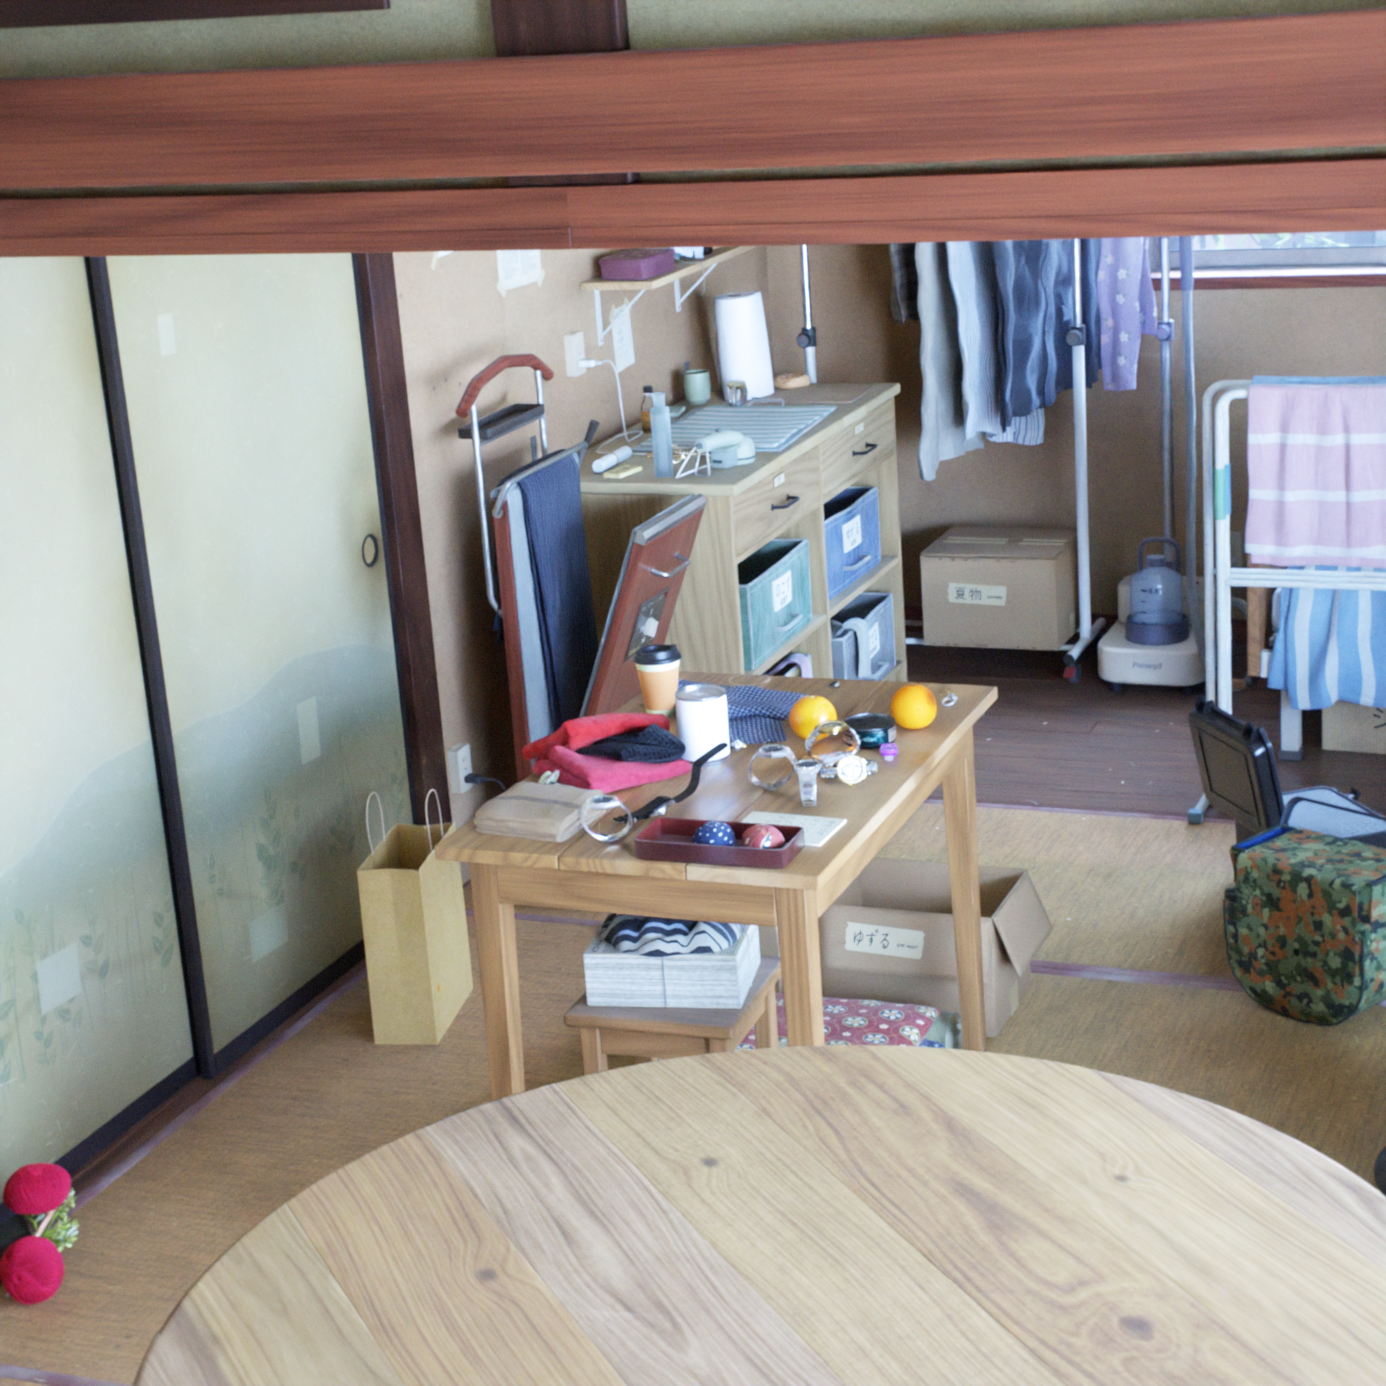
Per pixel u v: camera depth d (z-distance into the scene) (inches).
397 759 211.08
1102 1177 101.88
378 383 204.07
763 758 161.39
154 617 178.50
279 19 77.50
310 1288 98.03
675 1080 112.79
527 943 208.06
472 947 208.09
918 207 70.88
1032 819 227.19
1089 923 203.90
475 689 222.28
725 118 71.83
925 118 69.69
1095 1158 103.40
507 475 210.72
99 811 176.14
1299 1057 178.80
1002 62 68.48
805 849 145.48
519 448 227.92
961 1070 111.77
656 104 72.48
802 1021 145.96
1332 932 179.07
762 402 252.90
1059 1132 105.71
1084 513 263.54
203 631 184.18
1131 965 195.54
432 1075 185.70
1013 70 68.43
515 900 150.92
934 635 267.97
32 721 168.94
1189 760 239.14
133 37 79.57
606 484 223.43
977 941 175.76
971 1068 111.89
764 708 168.15
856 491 259.63
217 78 77.53
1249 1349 89.63
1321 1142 166.94
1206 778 207.67
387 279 204.19
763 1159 105.22
